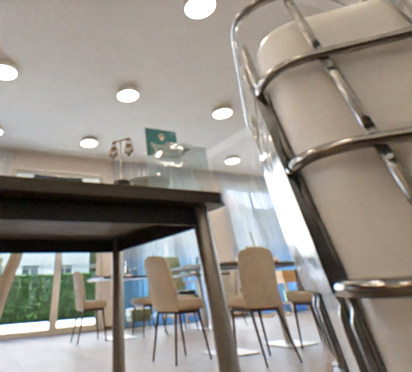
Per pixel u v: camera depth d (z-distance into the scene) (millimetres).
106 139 6777
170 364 2763
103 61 4508
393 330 446
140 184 1009
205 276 728
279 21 3989
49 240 1182
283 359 2715
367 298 462
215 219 8005
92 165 7585
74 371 2703
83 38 4077
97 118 5949
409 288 419
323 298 890
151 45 4259
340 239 547
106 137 6691
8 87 4942
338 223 552
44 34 3986
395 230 480
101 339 4520
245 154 7940
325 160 595
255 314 6567
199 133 6747
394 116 570
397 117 567
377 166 535
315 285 730
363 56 662
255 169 9004
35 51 4249
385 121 570
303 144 651
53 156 7325
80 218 695
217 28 4033
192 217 808
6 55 4291
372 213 508
